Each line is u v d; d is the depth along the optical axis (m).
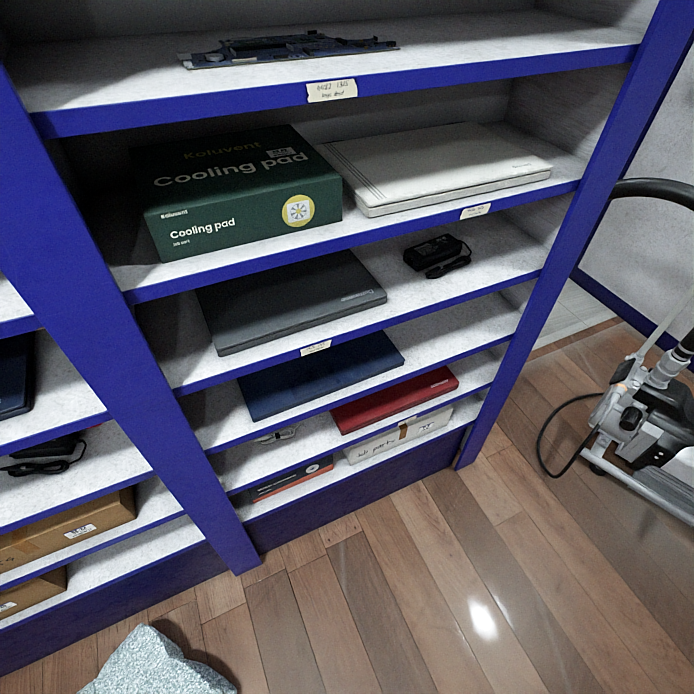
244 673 1.136
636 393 1.378
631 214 1.948
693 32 1.525
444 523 1.423
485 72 0.502
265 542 1.286
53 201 0.386
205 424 0.826
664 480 1.432
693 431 1.312
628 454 1.463
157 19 0.560
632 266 2.021
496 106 0.892
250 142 0.635
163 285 0.510
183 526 1.071
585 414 1.740
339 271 0.813
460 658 1.164
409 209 0.638
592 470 1.557
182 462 0.757
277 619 1.224
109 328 0.503
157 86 0.403
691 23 0.574
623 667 1.155
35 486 0.733
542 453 1.613
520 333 1.002
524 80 0.843
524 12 0.743
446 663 1.156
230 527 1.035
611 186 0.755
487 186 0.669
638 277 2.010
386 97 0.773
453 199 0.658
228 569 1.307
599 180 0.727
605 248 2.124
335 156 0.709
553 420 1.717
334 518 1.410
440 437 1.277
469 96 0.847
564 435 1.669
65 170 0.577
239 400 0.868
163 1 0.551
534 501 1.480
